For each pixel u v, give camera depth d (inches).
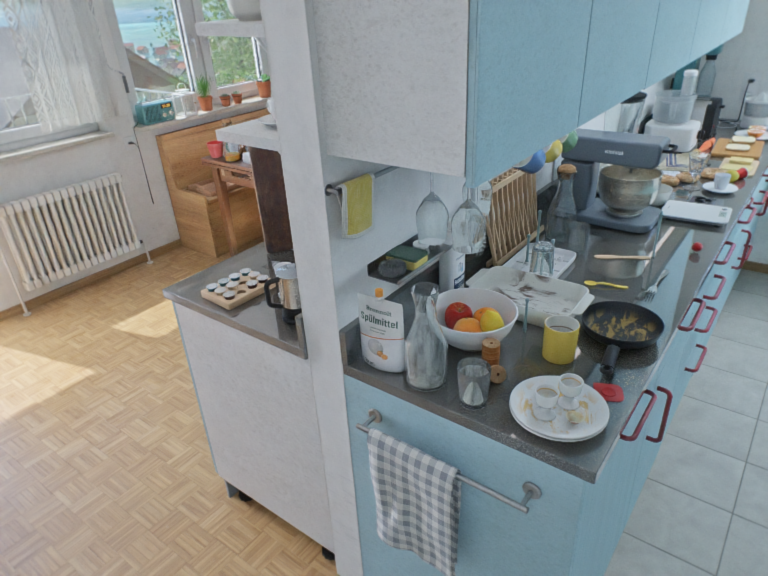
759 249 142.12
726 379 108.05
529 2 39.54
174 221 172.64
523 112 43.31
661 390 65.58
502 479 49.53
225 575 77.28
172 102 158.54
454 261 63.57
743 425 97.32
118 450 99.25
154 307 143.14
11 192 135.72
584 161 83.54
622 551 77.59
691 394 104.77
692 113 119.82
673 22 70.96
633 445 62.15
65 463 97.22
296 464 71.13
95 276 156.78
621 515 69.51
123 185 157.03
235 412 75.44
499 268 69.15
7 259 138.71
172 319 137.51
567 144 66.54
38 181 139.75
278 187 76.71
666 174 98.56
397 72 39.99
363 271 55.70
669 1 67.11
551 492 46.63
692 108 119.48
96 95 143.13
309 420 64.93
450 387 52.69
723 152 109.54
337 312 53.95
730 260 104.22
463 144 39.16
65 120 139.57
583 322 58.20
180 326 74.97
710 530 79.89
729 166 102.46
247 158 146.05
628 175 85.47
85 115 147.59
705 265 71.29
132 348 127.23
